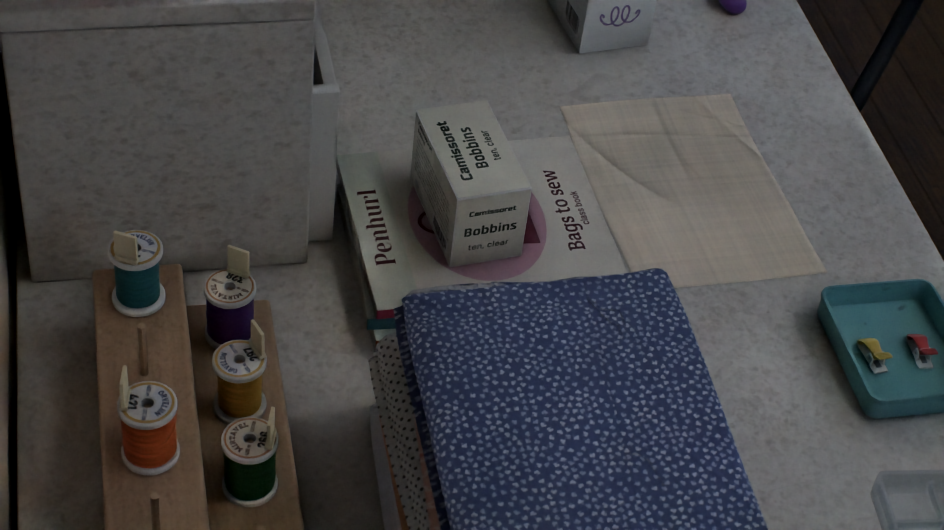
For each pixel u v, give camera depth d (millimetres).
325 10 1304
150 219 1042
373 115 1216
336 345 1047
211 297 991
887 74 2569
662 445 839
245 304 994
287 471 956
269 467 921
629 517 801
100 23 931
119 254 950
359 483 970
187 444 916
